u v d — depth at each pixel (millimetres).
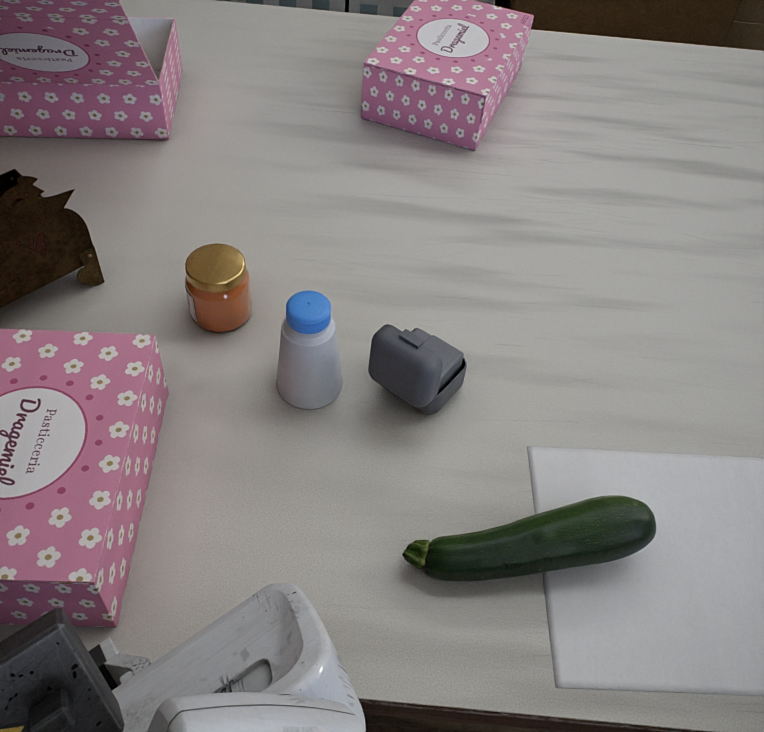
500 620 615
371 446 711
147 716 304
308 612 321
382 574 633
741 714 580
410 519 666
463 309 828
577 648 604
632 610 626
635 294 857
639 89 1127
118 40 814
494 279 859
